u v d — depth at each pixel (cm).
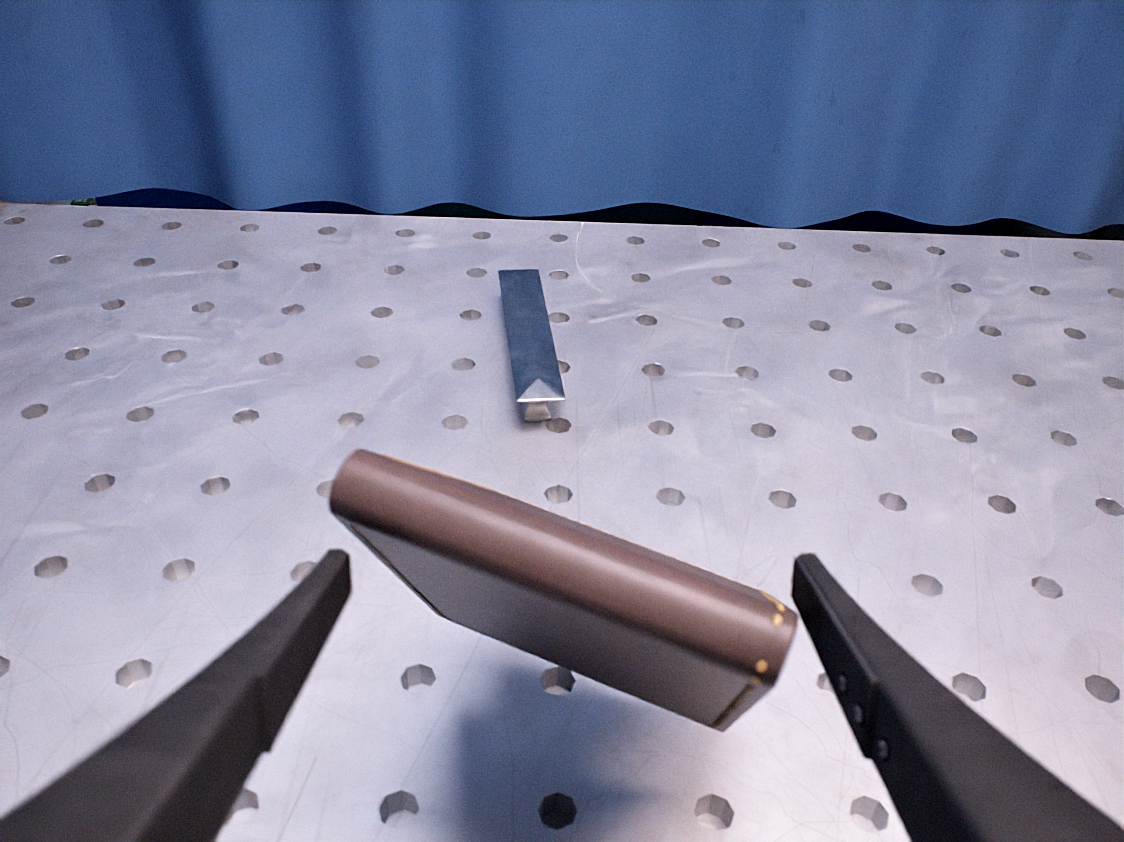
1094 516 41.5
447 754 30.8
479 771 30.4
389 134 59.2
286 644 15.1
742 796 30.1
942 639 35.5
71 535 37.9
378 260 57.3
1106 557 39.4
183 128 60.9
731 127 60.7
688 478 42.4
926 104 60.8
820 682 34.5
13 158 59.8
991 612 36.7
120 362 47.7
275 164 61.1
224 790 12.7
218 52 55.7
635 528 39.6
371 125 58.8
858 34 56.4
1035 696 33.6
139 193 89.4
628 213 90.7
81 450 42.1
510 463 42.7
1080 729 32.6
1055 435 46.7
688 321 53.2
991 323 54.4
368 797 29.5
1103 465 44.4
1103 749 32.0
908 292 56.9
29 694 31.9
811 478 42.7
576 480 41.9
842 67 57.3
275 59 57.4
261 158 60.3
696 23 57.6
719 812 30.6
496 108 58.8
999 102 59.4
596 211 90.6
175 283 54.2
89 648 33.6
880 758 13.7
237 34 55.5
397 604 35.8
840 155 61.4
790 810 29.7
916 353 51.5
